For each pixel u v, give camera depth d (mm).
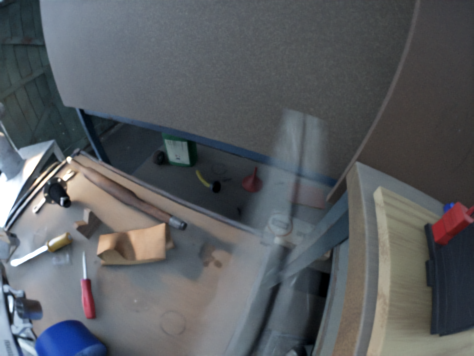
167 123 357
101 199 453
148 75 284
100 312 250
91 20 209
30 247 291
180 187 986
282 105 242
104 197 459
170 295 310
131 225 411
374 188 172
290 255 416
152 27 210
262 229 843
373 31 117
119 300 281
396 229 117
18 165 473
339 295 193
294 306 634
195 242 400
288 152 295
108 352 192
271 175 1098
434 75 85
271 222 806
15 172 455
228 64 226
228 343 252
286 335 519
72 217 395
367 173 189
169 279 334
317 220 890
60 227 365
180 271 349
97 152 724
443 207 151
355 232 152
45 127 982
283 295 671
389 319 67
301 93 218
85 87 372
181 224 358
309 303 639
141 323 258
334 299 200
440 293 53
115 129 1770
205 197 952
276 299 657
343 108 205
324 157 271
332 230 247
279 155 307
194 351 235
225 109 284
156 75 279
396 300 75
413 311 64
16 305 93
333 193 260
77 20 210
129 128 1783
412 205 137
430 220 123
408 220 124
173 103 313
